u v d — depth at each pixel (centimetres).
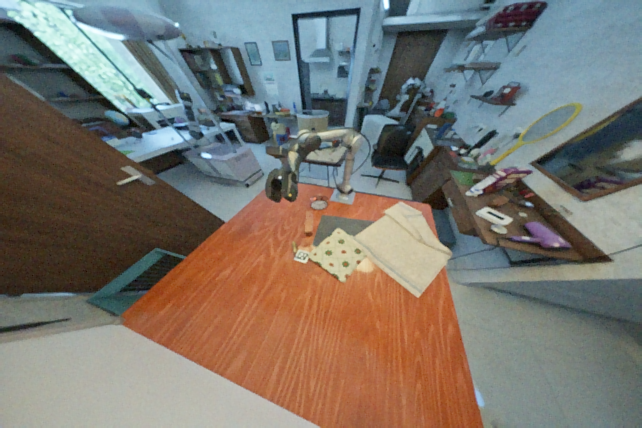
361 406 36.3
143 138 184.2
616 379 82.6
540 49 116.2
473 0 215.9
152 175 86.4
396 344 44.6
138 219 87.7
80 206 67.4
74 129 59.5
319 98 405.6
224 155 175.9
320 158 165.6
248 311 50.8
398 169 183.4
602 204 62.5
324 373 40.3
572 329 98.6
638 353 90.1
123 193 78.3
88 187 67.6
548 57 107.6
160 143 171.1
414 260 63.9
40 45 144.9
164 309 51.3
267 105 277.1
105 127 184.5
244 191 213.4
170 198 98.9
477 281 102.3
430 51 307.3
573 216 69.3
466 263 115.3
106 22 82.2
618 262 54.6
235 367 41.2
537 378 82.9
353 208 88.9
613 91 70.5
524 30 136.6
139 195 84.3
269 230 76.7
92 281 79.5
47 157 56.6
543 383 81.6
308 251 67.7
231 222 80.8
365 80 274.9
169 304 52.4
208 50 233.6
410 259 64.3
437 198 151.3
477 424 34.4
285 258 65.2
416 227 75.0
